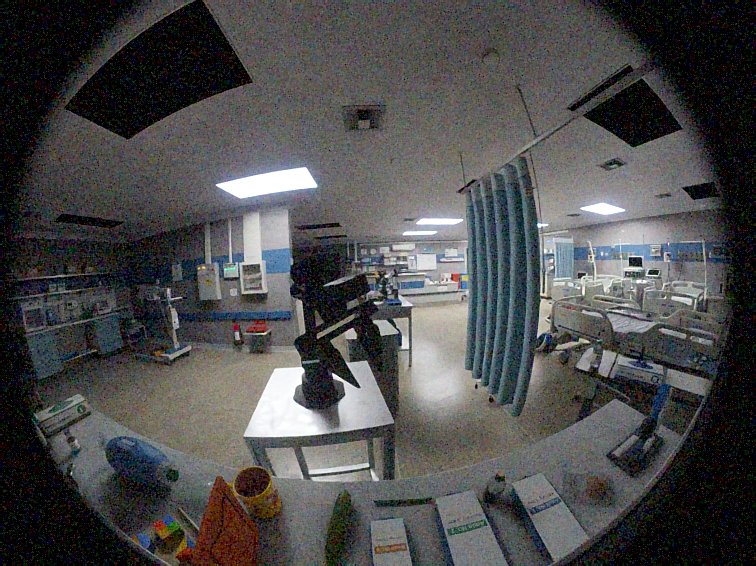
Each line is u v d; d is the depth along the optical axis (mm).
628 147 904
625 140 839
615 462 204
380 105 1173
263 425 536
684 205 1224
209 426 1408
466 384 2111
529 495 240
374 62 791
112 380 1605
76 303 1778
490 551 154
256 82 809
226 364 2767
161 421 1271
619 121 688
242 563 124
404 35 604
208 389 2021
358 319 334
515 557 132
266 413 598
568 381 1653
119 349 2497
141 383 1783
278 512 279
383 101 1136
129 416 1148
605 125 812
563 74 582
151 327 3309
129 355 2497
